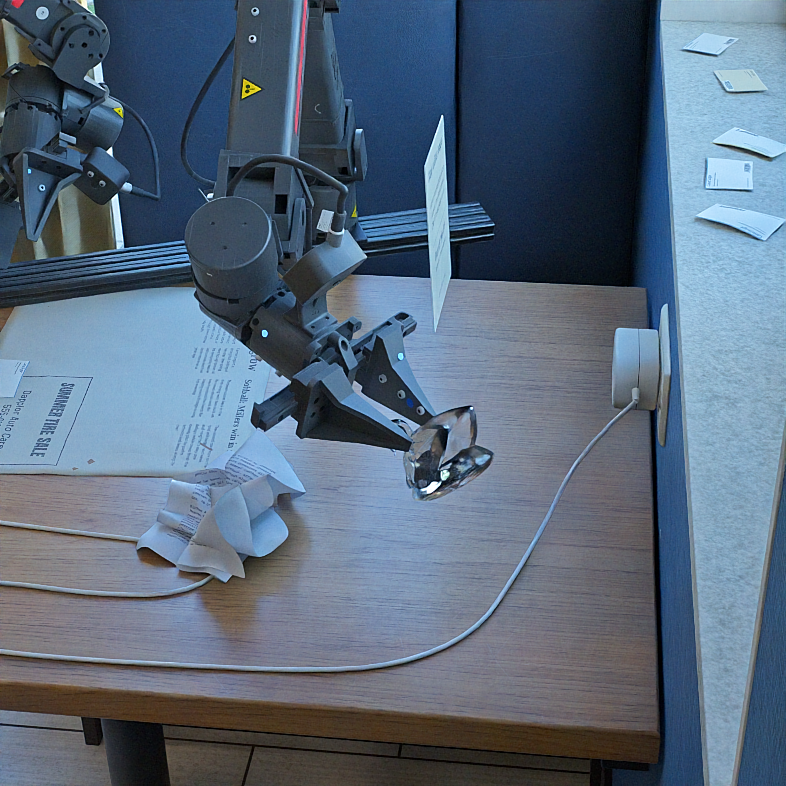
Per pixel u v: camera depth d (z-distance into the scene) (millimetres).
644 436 1332
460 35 1864
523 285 1565
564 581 1170
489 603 1150
